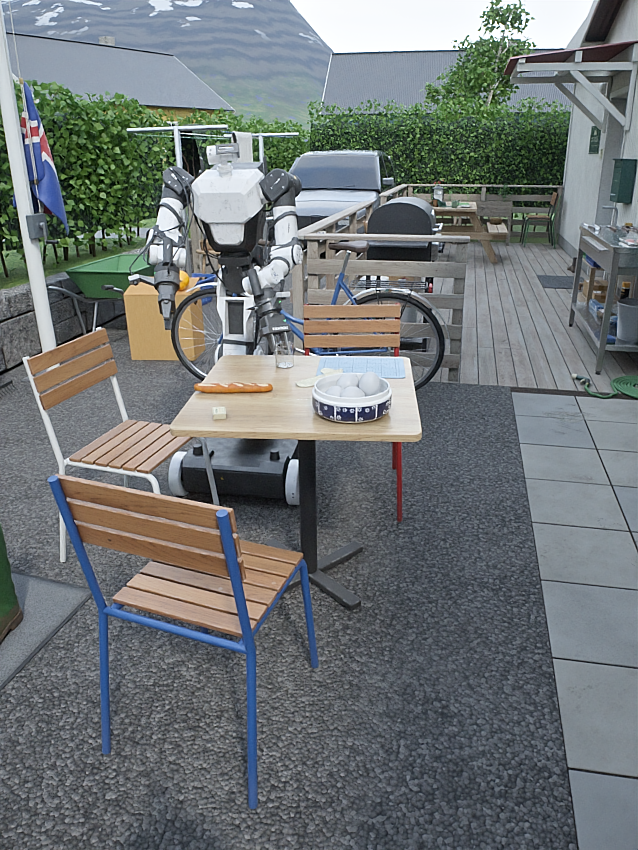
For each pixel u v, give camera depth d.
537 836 1.403
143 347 4.769
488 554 2.434
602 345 4.277
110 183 6.303
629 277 5.896
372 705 1.770
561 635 2.012
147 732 1.689
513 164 11.416
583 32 7.344
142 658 1.947
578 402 3.892
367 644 1.995
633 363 4.590
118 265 5.788
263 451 2.917
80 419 3.741
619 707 1.738
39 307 4.265
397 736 1.671
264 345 5.129
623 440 3.369
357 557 2.430
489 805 1.479
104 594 2.237
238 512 2.747
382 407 1.758
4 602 1.999
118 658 1.946
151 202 6.915
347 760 1.605
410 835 1.416
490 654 1.944
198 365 4.668
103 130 5.851
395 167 11.880
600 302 5.730
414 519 2.676
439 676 1.865
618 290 6.273
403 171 11.882
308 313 2.758
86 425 3.656
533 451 3.264
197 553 1.279
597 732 1.663
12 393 4.174
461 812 1.465
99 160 5.806
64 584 2.281
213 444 2.994
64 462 2.235
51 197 4.087
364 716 1.734
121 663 1.927
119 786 1.537
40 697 1.800
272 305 2.209
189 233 8.836
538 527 2.603
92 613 2.142
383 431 1.708
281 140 12.089
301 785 1.540
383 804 1.489
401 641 2.005
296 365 2.246
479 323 5.696
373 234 4.076
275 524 2.655
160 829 1.434
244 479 2.736
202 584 1.562
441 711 1.745
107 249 6.897
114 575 2.339
